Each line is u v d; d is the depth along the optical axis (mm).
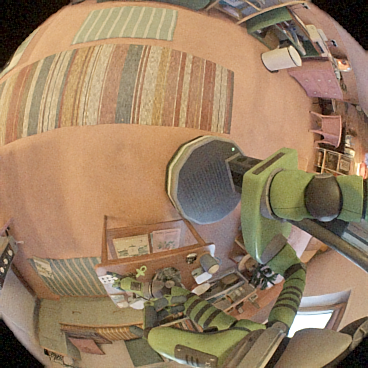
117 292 577
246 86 1045
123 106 732
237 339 63
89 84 560
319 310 791
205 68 836
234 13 494
